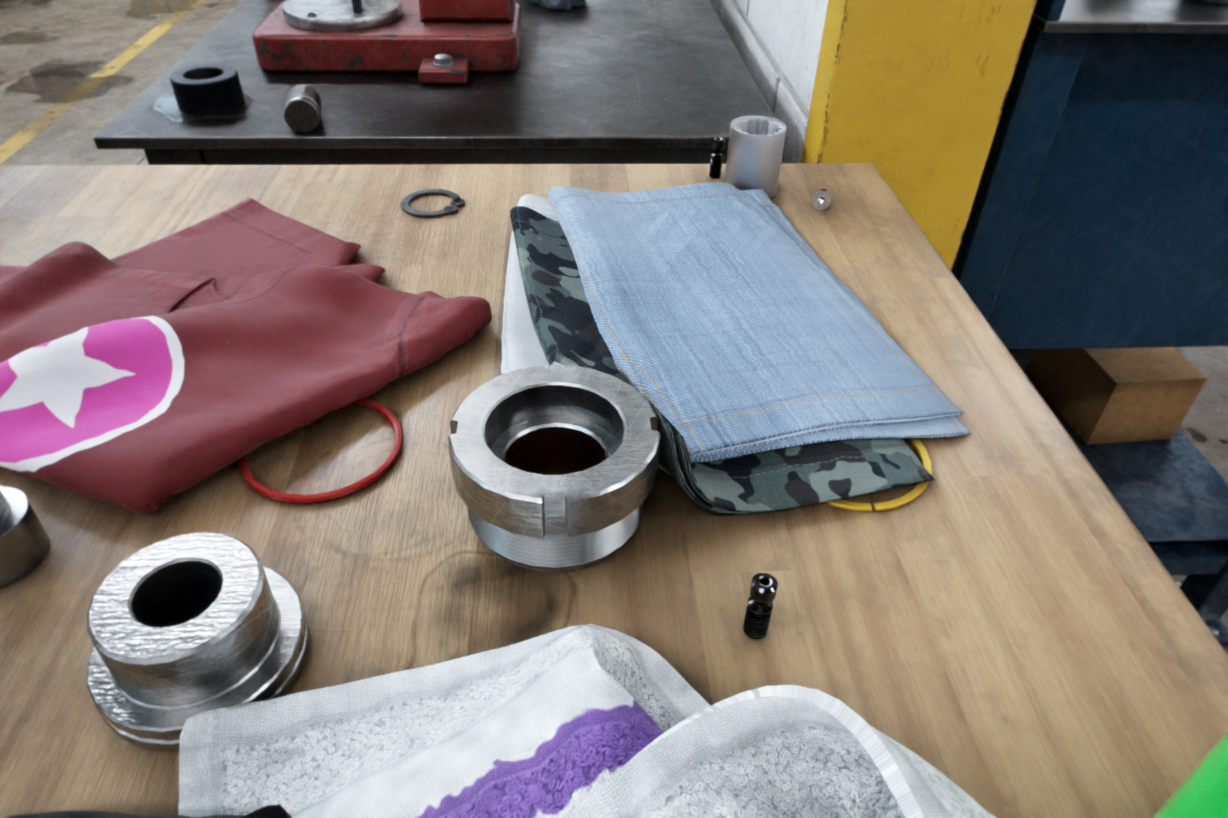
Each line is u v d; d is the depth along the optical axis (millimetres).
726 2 1195
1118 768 245
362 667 267
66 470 314
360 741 241
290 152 791
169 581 258
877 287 453
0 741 246
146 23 3833
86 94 3107
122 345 352
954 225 817
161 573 255
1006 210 864
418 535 310
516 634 276
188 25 3820
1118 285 992
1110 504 329
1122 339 1043
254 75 884
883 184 556
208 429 324
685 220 480
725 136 776
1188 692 265
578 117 806
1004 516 323
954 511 324
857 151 765
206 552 258
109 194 525
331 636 276
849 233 501
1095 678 268
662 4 1135
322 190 534
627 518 293
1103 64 830
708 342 386
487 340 408
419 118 797
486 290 444
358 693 253
